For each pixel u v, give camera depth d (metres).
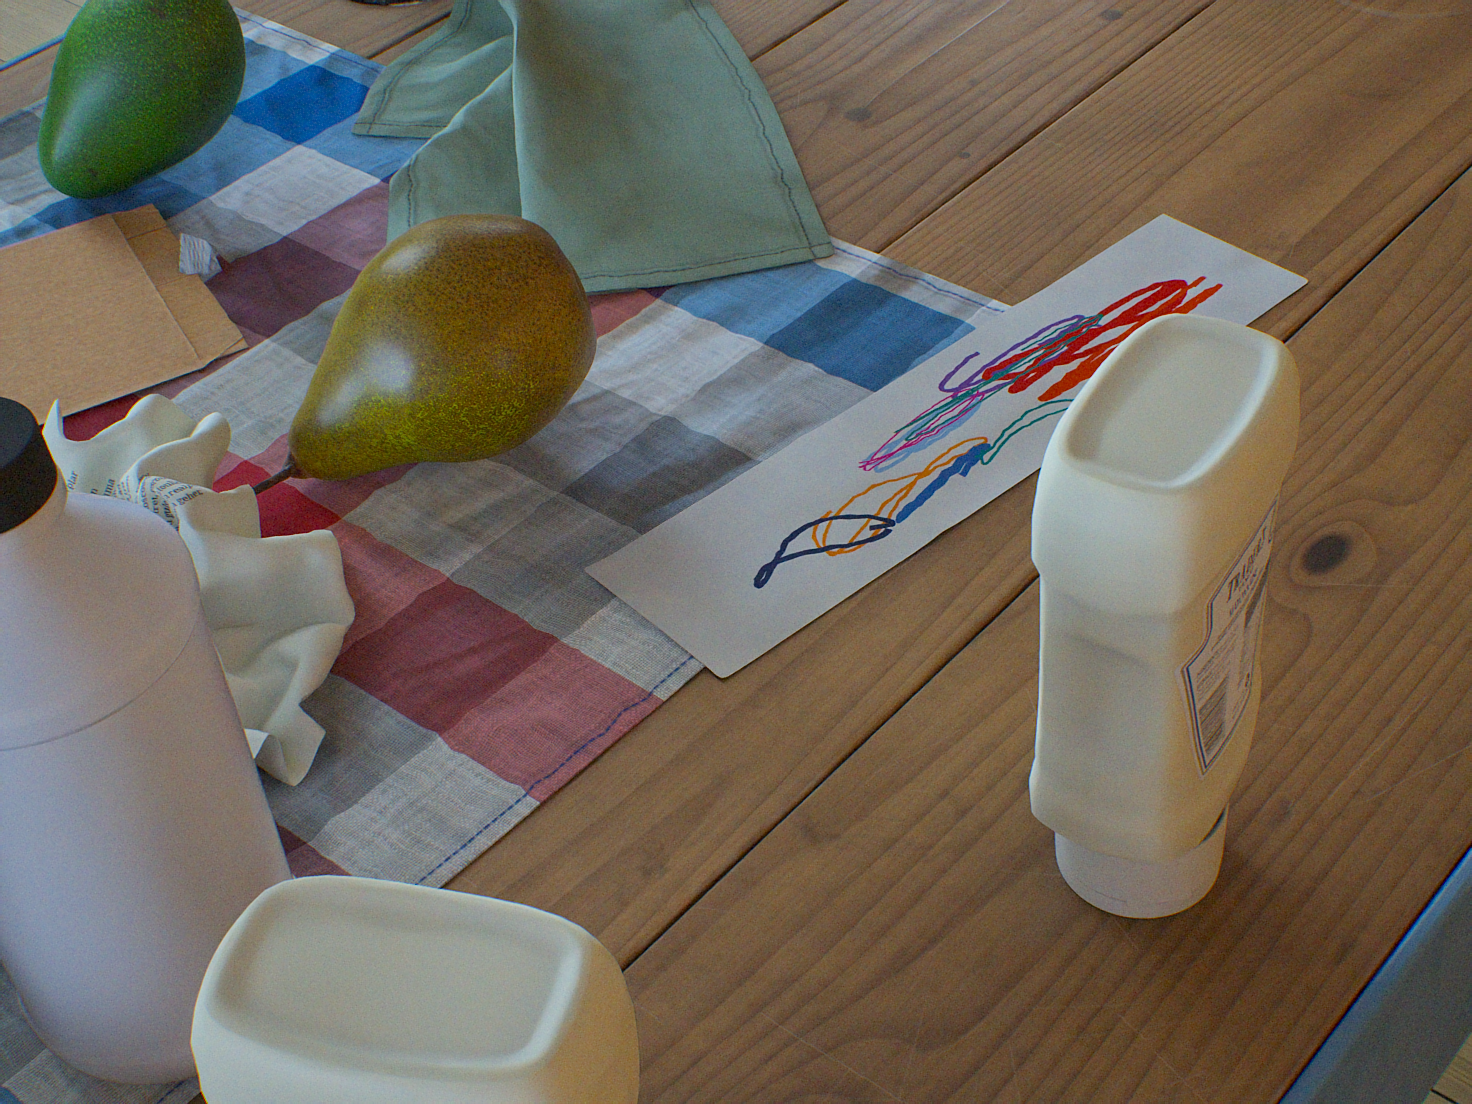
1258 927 0.507
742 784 0.553
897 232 0.750
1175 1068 0.478
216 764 0.442
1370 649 0.575
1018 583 0.605
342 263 0.759
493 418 0.623
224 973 0.335
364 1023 0.328
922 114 0.811
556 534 0.635
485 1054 0.321
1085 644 0.441
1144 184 0.761
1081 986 0.497
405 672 0.594
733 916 0.521
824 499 0.637
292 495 0.659
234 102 0.795
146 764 0.422
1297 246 0.724
